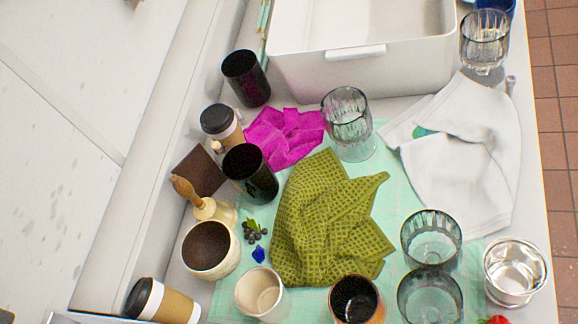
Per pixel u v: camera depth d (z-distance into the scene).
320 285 0.745
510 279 0.666
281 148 0.868
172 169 0.871
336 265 0.747
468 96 0.857
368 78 0.857
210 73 1.008
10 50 0.666
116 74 0.878
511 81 0.796
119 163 0.881
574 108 1.785
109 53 0.860
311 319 0.729
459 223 0.739
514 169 0.741
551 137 1.751
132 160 0.889
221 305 0.783
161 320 0.724
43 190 0.720
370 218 0.777
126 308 0.730
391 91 0.886
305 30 1.060
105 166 0.849
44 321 0.711
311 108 0.949
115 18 0.876
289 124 0.900
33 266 0.703
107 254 0.792
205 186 0.881
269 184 0.812
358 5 1.063
